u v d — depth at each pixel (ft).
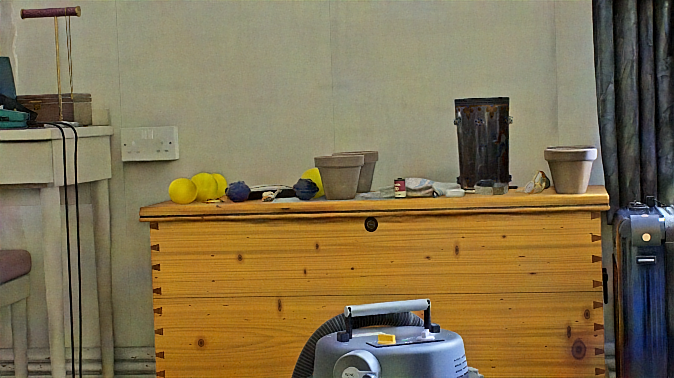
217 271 10.352
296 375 9.078
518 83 11.195
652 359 9.225
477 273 10.029
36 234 11.959
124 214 11.816
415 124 11.354
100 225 11.579
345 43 11.410
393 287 10.138
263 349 10.330
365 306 8.739
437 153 11.339
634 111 10.617
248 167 11.610
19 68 11.892
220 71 11.600
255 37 11.533
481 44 11.226
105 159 11.568
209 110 11.636
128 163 11.783
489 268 10.012
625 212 9.735
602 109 10.662
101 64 11.769
